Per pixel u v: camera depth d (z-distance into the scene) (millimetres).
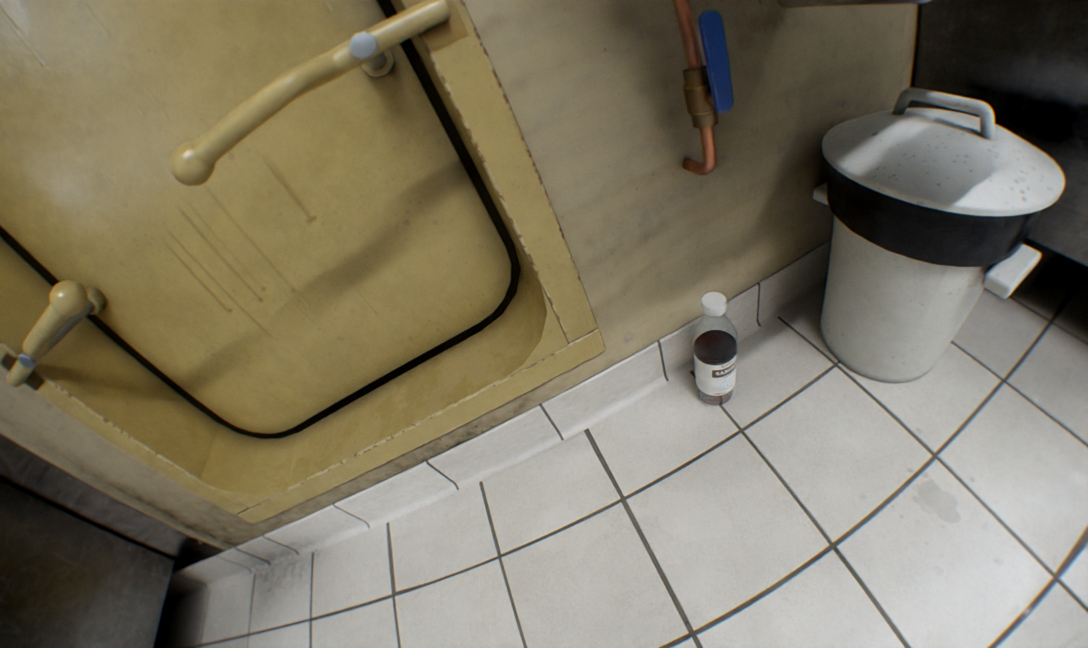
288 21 280
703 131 335
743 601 366
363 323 542
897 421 416
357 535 649
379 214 454
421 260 513
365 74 346
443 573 541
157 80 256
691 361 642
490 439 600
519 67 298
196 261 394
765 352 598
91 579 382
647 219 443
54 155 239
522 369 520
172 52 247
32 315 272
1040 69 220
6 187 224
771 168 447
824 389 505
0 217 234
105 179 284
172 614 632
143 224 336
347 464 530
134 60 232
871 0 204
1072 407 271
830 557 352
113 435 354
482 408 542
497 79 292
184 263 388
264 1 258
